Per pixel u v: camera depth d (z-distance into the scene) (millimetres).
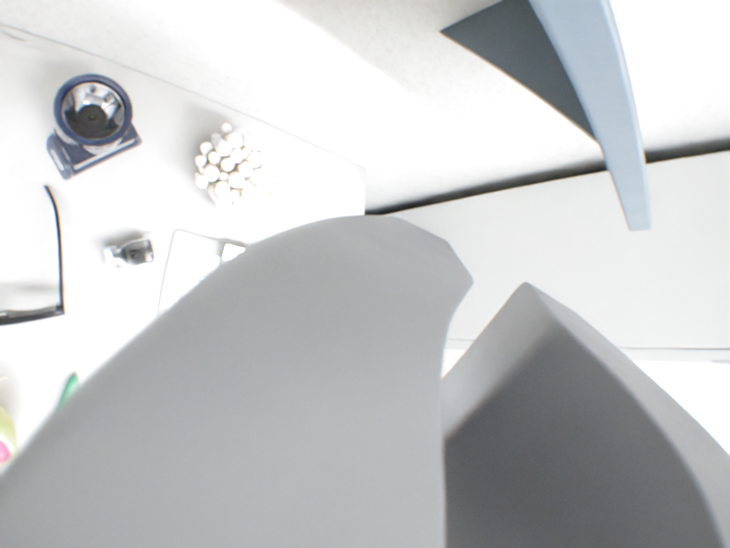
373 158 614
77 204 327
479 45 276
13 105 275
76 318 321
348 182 621
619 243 475
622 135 127
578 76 99
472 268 657
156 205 390
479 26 278
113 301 350
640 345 433
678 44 256
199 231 428
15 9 243
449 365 2483
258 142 405
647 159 494
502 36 260
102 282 343
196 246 421
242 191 400
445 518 56
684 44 253
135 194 373
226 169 388
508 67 254
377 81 402
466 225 679
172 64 369
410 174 672
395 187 745
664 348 426
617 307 466
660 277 425
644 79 320
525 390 51
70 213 322
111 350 344
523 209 598
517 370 54
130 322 361
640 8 232
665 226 427
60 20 274
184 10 289
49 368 296
